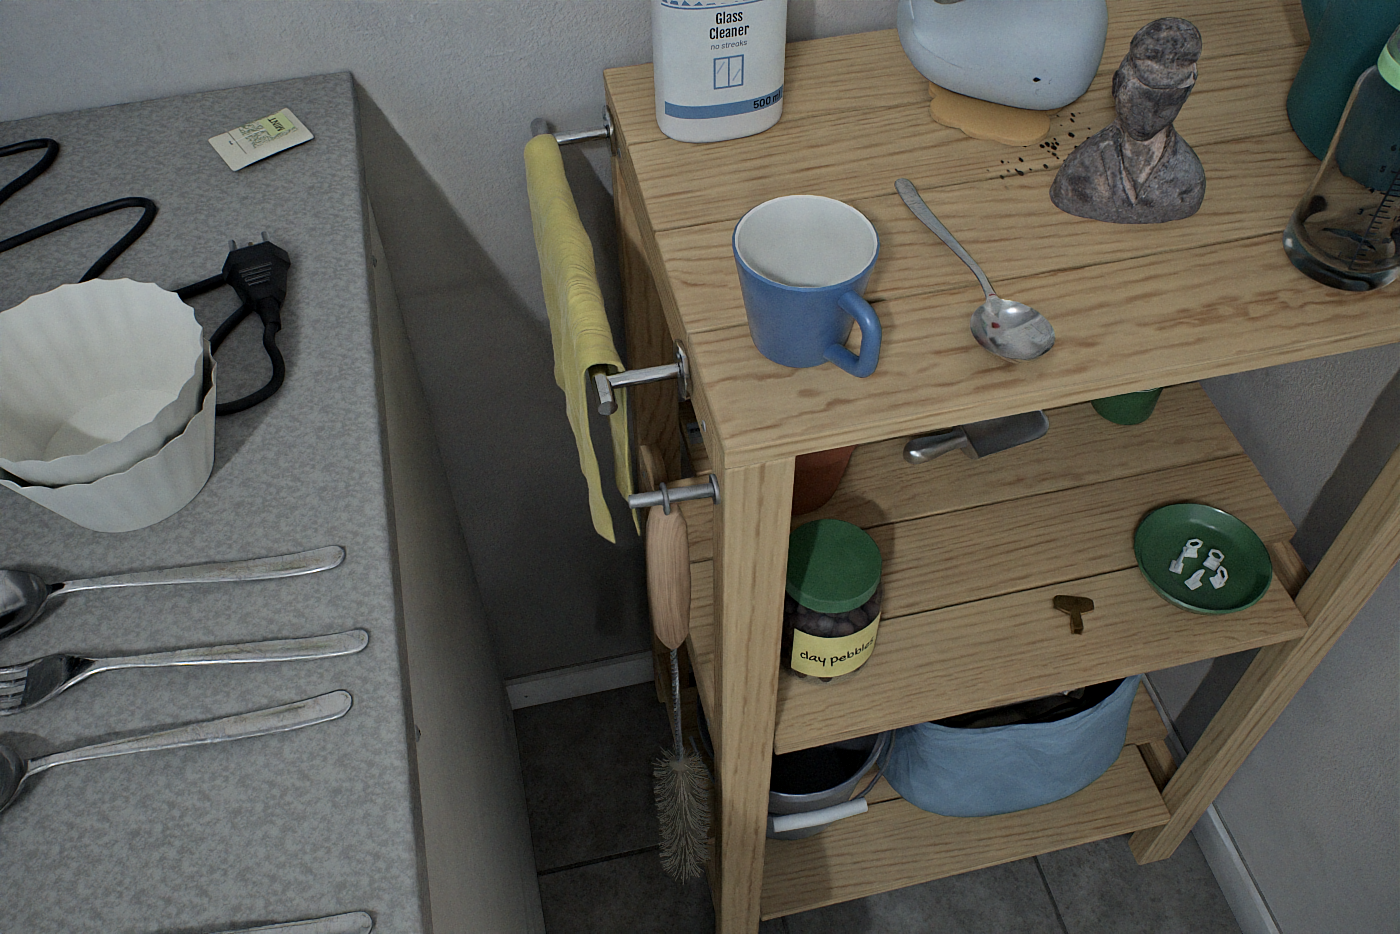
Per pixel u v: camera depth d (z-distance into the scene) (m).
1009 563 1.009
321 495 0.583
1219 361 0.660
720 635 0.778
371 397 0.623
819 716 0.923
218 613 0.541
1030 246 0.718
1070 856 1.379
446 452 1.132
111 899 0.460
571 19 0.825
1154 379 0.659
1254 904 1.281
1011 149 0.778
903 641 0.963
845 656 0.901
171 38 0.772
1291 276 0.699
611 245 0.986
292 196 0.728
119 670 0.524
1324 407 1.039
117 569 0.557
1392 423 0.960
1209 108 0.804
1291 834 1.209
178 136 0.769
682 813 0.974
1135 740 1.317
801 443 0.632
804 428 0.631
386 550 0.563
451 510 1.128
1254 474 1.064
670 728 1.489
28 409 0.572
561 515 1.245
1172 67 0.650
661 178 0.765
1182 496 1.050
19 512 0.579
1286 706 1.178
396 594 0.557
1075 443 1.090
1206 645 0.956
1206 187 0.751
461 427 1.111
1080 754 1.188
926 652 0.957
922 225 0.732
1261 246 0.716
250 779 0.491
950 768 1.182
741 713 0.853
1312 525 1.086
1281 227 0.726
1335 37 0.728
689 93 0.754
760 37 0.733
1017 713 1.230
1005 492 1.056
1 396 0.560
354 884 0.463
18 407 0.568
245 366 0.638
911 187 0.751
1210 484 1.058
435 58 0.824
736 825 1.008
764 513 0.673
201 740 0.493
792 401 0.643
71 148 0.763
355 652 0.525
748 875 1.106
